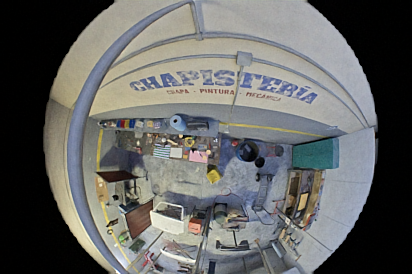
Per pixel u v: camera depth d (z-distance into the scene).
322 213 1.028
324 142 1.448
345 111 0.400
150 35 0.274
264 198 2.800
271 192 2.809
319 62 0.229
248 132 2.106
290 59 0.339
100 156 1.998
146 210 2.286
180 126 1.409
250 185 2.931
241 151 3.028
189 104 1.123
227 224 2.039
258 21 0.194
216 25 0.261
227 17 0.210
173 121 1.366
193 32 0.304
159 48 0.381
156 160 3.315
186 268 2.054
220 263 2.285
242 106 1.046
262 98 0.825
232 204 2.874
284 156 2.964
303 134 1.628
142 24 0.053
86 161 1.385
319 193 1.396
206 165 3.155
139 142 2.517
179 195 3.057
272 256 1.609
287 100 0.745
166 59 0.471
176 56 0.463
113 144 2.615
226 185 3.002
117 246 1.176
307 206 1.771
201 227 2.133
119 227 1.948
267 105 0.926
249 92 0.778
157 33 0.274
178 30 0.282
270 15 0.137
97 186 1.650
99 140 1.968
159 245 2.653
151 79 0.659
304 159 2.205
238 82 0.651
